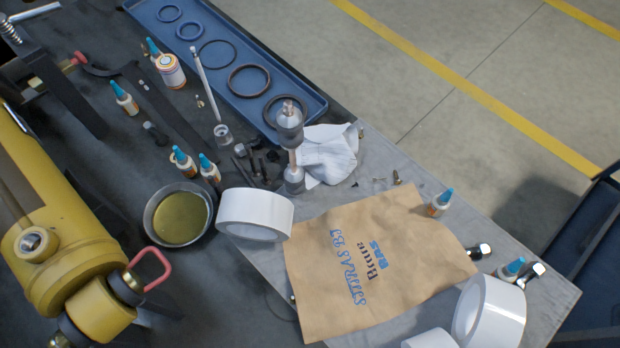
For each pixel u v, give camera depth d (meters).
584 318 0.879
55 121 0.709
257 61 0.767
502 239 0.599
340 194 0.636
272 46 1.888
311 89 0.710
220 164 0.666
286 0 2.034
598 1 2.011
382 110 1.710
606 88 1.755
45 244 0.370
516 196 1.519
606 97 1.732
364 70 1.814
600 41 1.884
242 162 0.667
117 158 0.673
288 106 0.411
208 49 0.782
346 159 0.625
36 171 0.440
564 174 1.560
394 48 1.875
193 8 0.836
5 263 0.591
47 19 0.829
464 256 0.561
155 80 0.751
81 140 0.690
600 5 1.997
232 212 0.514
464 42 1.889
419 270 0.569
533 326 0.542
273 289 0.570
